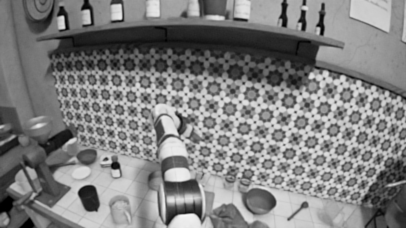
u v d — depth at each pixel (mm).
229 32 627
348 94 530
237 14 489
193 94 804
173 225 253
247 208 786
